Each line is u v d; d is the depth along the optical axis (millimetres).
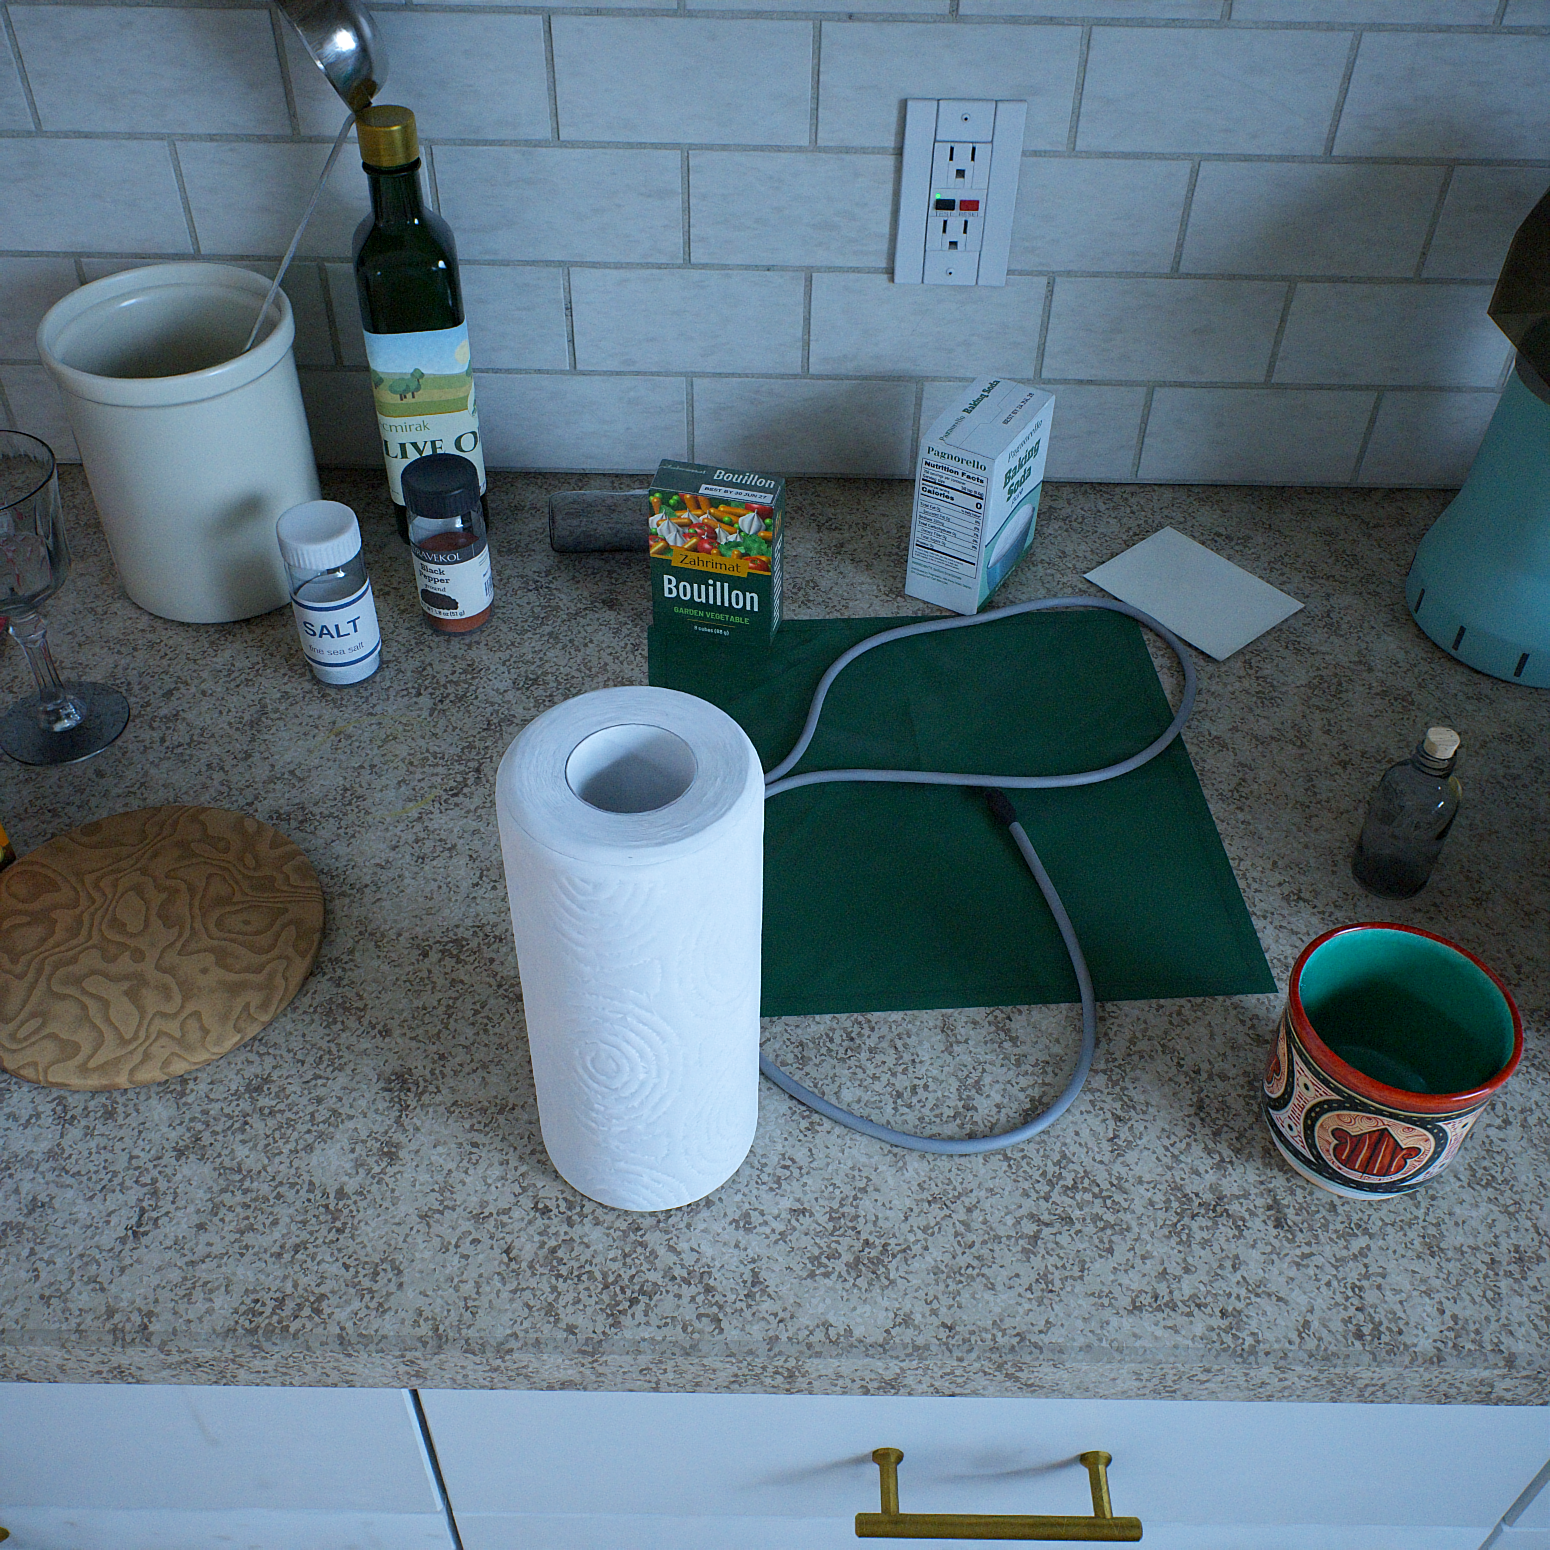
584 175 978
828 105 947
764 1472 768
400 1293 684
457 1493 787
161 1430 742
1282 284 1022
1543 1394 689
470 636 997
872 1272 695
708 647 992
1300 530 1091
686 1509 798
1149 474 1120
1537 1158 741
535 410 1089
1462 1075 722
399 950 818
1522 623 950
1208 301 1031
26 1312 676
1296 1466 759
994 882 857
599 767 620
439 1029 783
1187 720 952
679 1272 693
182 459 917
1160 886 856
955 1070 771
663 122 955
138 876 837
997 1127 748
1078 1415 724
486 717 944
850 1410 722
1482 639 967
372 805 891
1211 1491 779
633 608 1019
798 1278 692
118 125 959
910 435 1100
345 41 857
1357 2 906
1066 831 884
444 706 950
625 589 1033
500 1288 687
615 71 935
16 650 980
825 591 1035
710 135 960
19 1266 690
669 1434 741
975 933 831
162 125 959
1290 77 934
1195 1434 736
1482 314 1035
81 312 954
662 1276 692
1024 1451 750
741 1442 746
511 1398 717
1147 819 892
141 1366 682
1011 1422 729
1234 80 936
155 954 801
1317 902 851
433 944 821
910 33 919
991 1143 735
